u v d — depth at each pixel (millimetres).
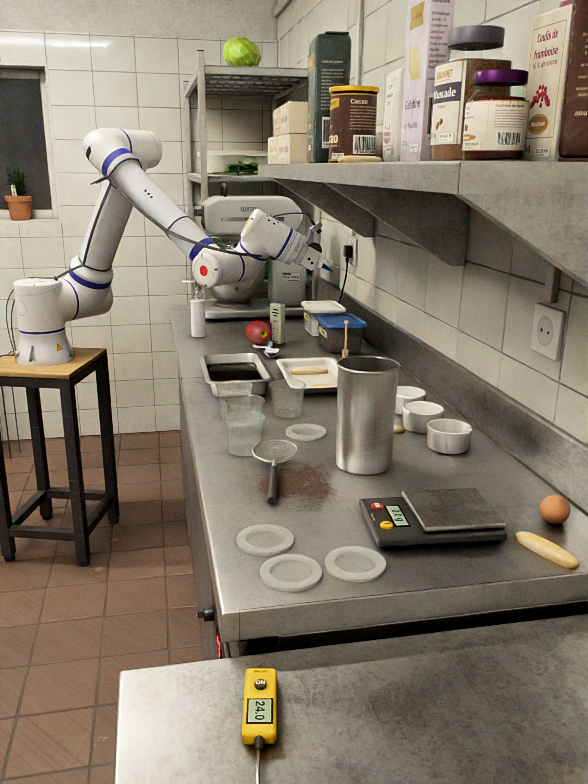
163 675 809
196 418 1489
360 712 756
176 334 2232
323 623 872
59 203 3436
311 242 2080
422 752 705
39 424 2781
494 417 1372
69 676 2025
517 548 989
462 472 1236
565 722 745
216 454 1304
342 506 1108
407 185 871
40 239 3471
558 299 1158
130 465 3461
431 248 1465
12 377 2371
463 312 1516
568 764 692
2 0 3129
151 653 2124
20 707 1911
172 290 3674
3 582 2479
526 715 754
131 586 2463
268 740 707
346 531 1032
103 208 2353
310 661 834
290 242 2035
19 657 2102
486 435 1404
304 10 2813
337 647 858
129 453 3600
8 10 3145
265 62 3418
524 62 1222
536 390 1241
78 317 2557
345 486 1177
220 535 1017
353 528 1040
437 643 867
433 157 967
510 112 796
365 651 852
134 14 3246
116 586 2462
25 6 3153
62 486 3223
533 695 783
